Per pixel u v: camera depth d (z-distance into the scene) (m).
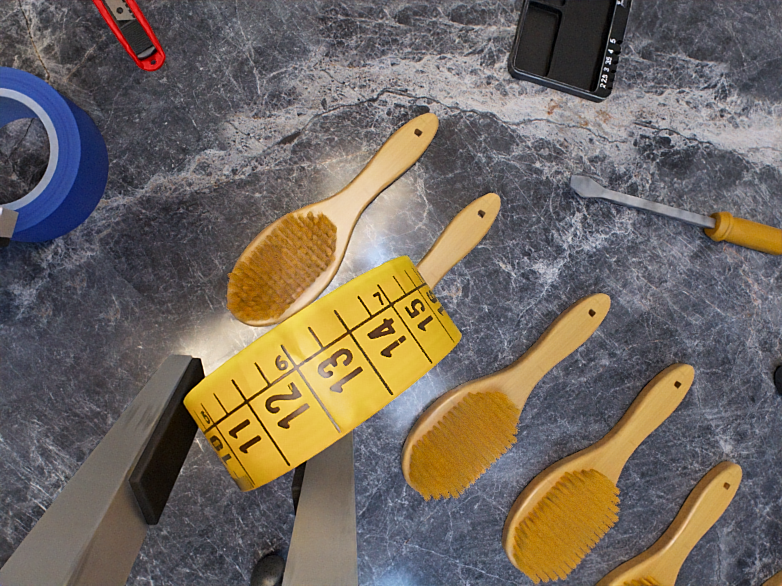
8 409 0.387
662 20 0.439
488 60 0.424
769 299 0.449
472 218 0.409
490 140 0.424
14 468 0.388
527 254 0.427
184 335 0.400
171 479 0.097
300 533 0.075
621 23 0.424
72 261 0.392
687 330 0.441
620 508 0.435
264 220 0.406
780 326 0.450
